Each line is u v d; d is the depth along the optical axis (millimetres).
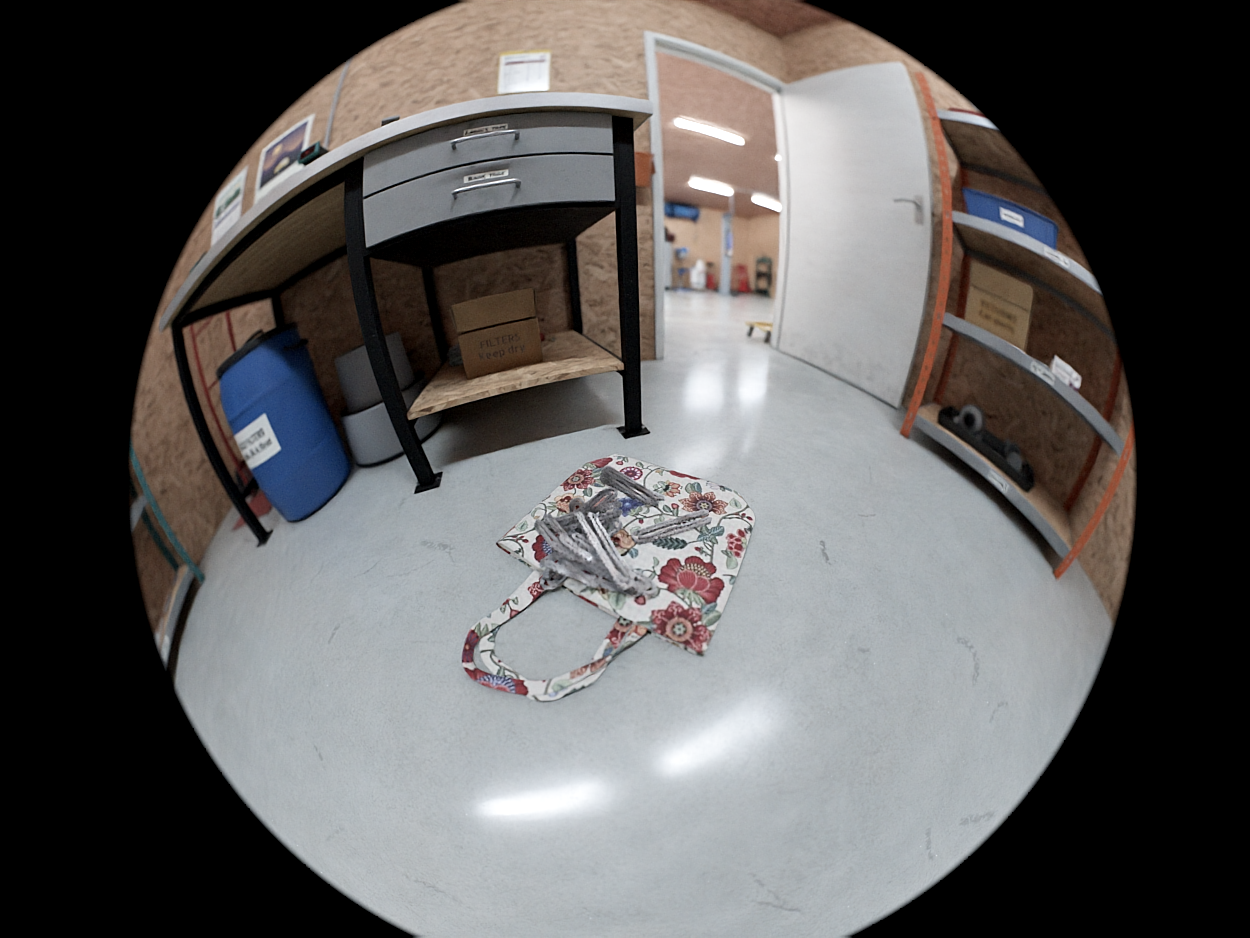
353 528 555
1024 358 279
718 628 395
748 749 250
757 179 4883
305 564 439
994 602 282
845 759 202
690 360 1476
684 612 404
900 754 171
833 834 116
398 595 424
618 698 320
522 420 963
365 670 294
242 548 416
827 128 562
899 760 164
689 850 148
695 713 299
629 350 700
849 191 748
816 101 455
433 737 243
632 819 188
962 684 202
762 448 779
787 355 1676
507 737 266
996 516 466
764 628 386
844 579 433
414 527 567
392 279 780
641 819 188
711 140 3197
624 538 522
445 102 337
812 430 864
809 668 323
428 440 900
